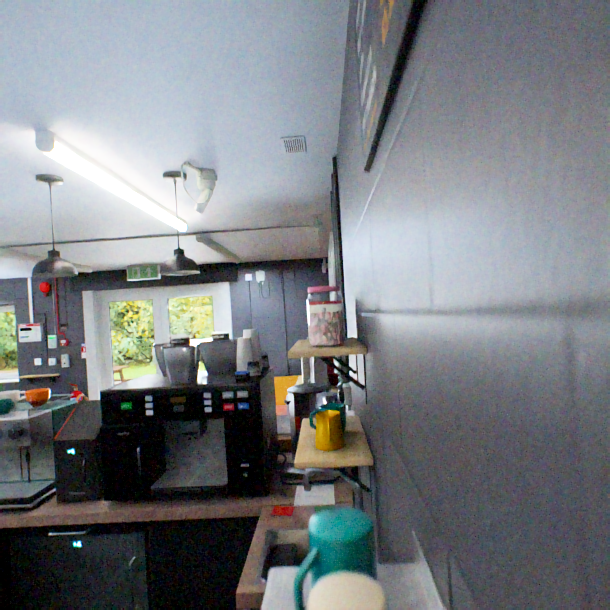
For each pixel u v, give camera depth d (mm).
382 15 508
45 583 1608
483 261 272
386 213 645
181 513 1546
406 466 602
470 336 306
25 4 938
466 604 353
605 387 160
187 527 1577
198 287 5686
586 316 168
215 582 1574
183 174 2055
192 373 1672
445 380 377
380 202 699
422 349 461
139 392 1586
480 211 272
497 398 263
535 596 228
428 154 387
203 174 2016
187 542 1577
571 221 175
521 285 222
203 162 1945
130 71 1206
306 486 1186
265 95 1384
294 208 2904
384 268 701
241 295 5611
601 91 152
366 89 693
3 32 1021
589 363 168
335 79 1313
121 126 1538
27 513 1586
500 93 232
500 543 272
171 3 957
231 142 1741
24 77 1205
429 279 413
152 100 1371
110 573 1601
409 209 482
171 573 1579
